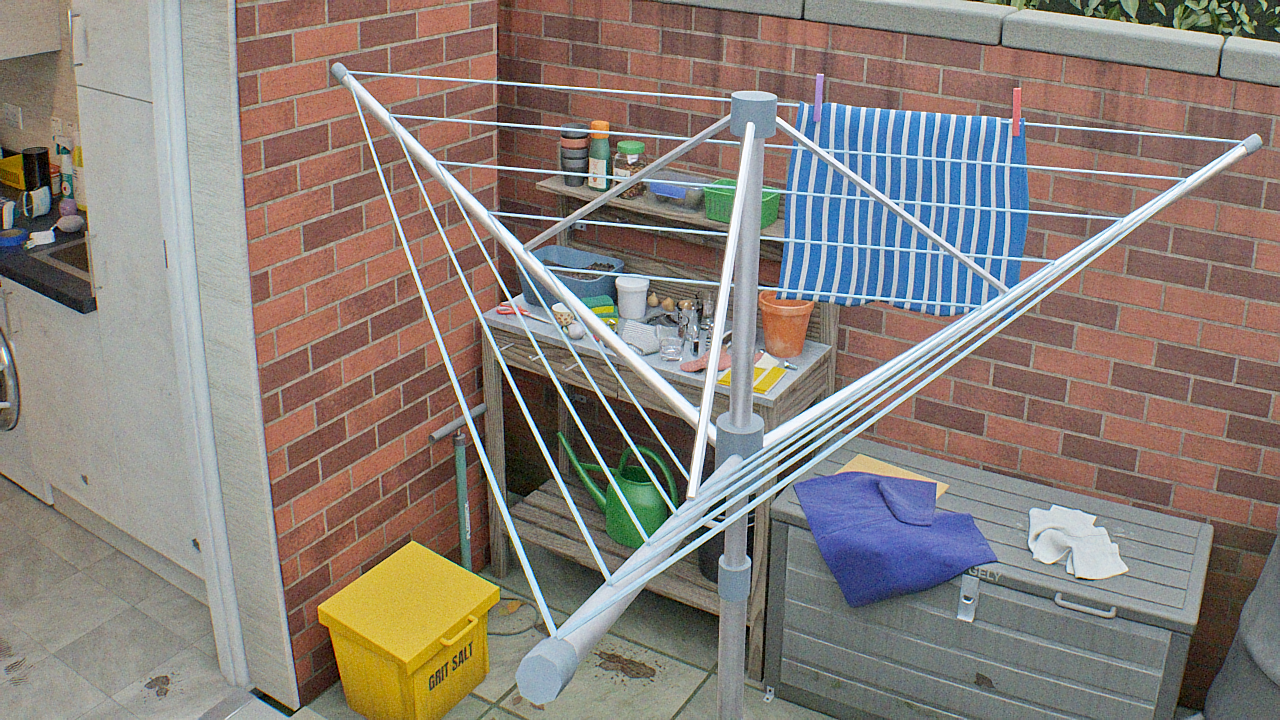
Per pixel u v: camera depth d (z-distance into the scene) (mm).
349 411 2968
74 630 3016
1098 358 3078
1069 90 2982
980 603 2814
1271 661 2433
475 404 3494
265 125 2581
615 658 3257
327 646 2961
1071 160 3013
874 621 2963
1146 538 2915
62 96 3960
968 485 3154
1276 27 4671
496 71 3382
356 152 2881
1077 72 2964
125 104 2851
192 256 2643
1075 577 2737
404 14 2977
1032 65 3011
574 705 3044
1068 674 2747
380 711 2840
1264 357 2884
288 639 2832
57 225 3593
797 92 3313
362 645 2789
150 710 2768
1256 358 2894
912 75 3158
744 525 1600
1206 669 3099
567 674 573
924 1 3179
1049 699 2782
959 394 3272
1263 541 2967
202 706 2821
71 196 3864
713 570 3335
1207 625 3076
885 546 2861
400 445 3181
